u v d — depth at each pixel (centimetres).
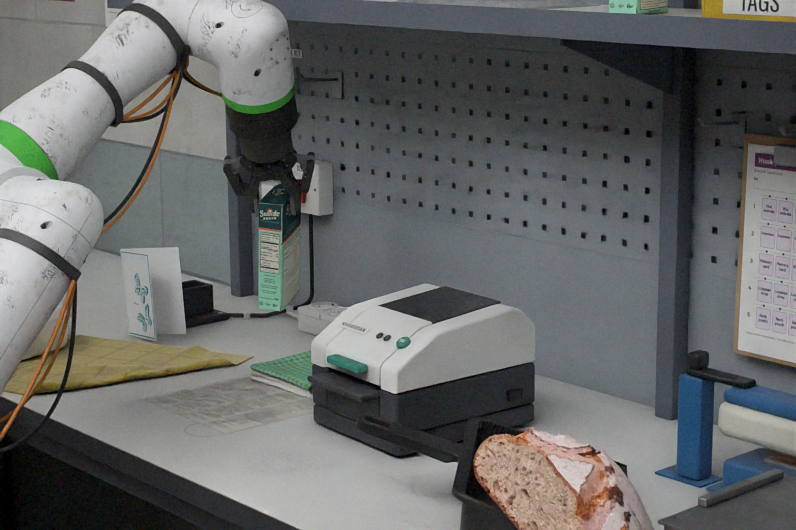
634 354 224.9
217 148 296.8
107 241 331.4
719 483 192.6
